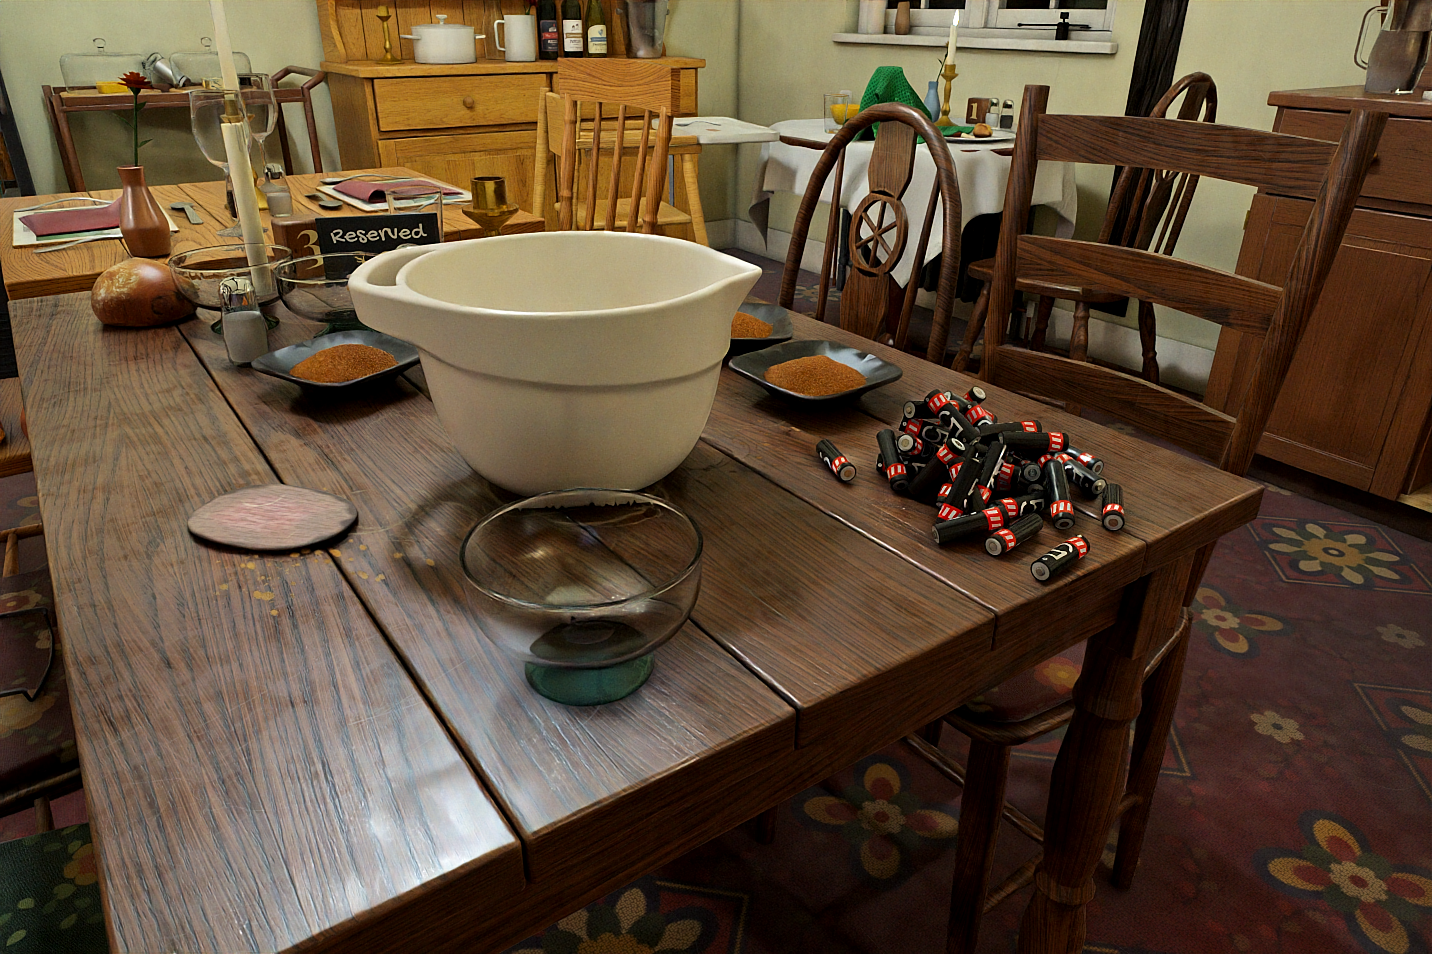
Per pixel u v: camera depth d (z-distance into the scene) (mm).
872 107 1411
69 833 776
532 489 649
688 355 614
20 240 1404
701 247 722
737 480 718
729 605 567
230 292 904
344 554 618
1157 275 1087
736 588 584
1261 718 1605
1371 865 1330
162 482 709
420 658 520
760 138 2473
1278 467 2377
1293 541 2144
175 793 429
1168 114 2843
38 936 690
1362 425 2150
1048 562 588
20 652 992
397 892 382
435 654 523
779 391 815
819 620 554
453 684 500
